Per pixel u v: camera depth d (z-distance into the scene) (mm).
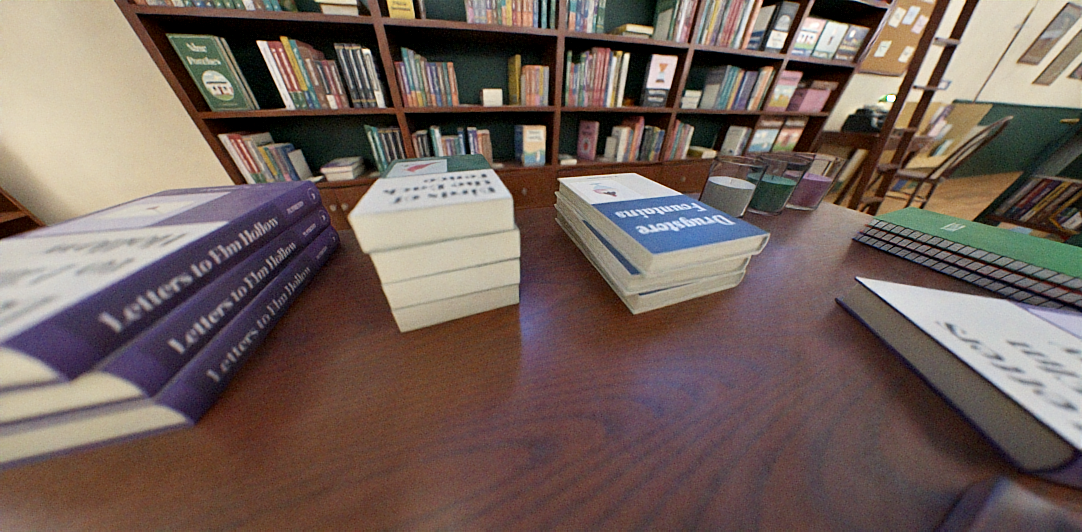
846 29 1647
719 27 1401
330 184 1262
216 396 160
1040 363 153
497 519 116
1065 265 237
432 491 124
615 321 223
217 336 167
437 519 116
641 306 233
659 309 236
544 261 303
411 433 146
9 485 120
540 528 114
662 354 194
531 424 152
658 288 225
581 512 118
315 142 1366
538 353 194
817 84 1823
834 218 429
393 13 1020
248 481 125
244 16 888
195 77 947
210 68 946
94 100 1056
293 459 134
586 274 282
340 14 971
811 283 271
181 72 938
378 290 255
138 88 1077
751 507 119
